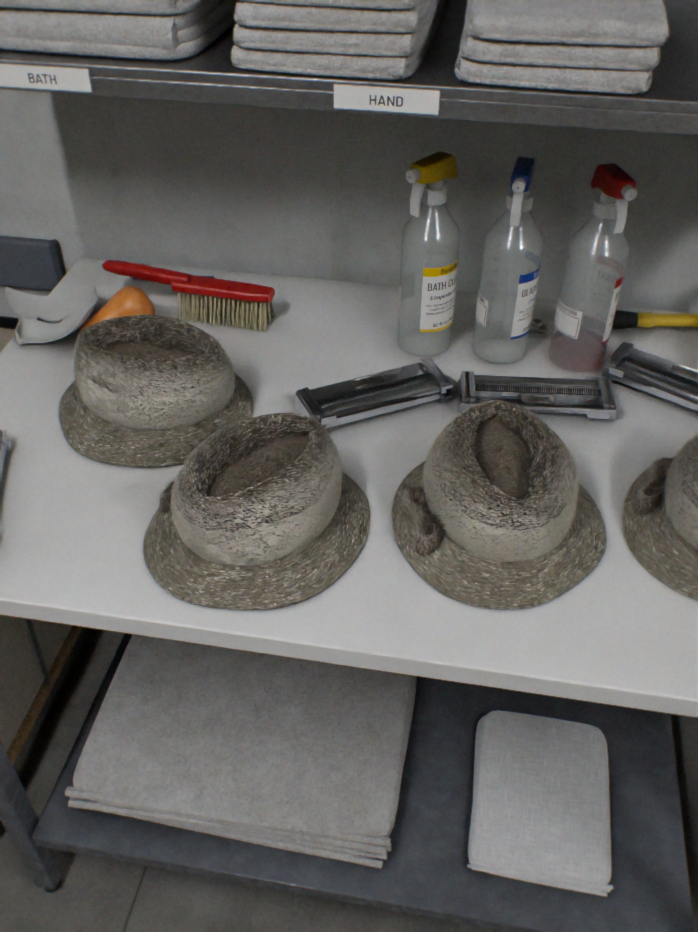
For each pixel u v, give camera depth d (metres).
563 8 0.873
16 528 1.055
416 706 1.670
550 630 0.942
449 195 1.387
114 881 1.641
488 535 0.949
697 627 0.946
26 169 1.487
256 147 1.391
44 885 1.600
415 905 1.397
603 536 1.036
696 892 1.628
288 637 0.935
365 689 1.622
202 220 1.492
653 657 0.916
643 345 1.351
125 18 0.935
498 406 1.058
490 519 0.939
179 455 1.141
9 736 1.699
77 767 1.513
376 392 1.223
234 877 1.440
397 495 1.087
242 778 1.489
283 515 0.947
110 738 1.545
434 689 1.698
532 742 1.587
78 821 1.499
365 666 0.937
